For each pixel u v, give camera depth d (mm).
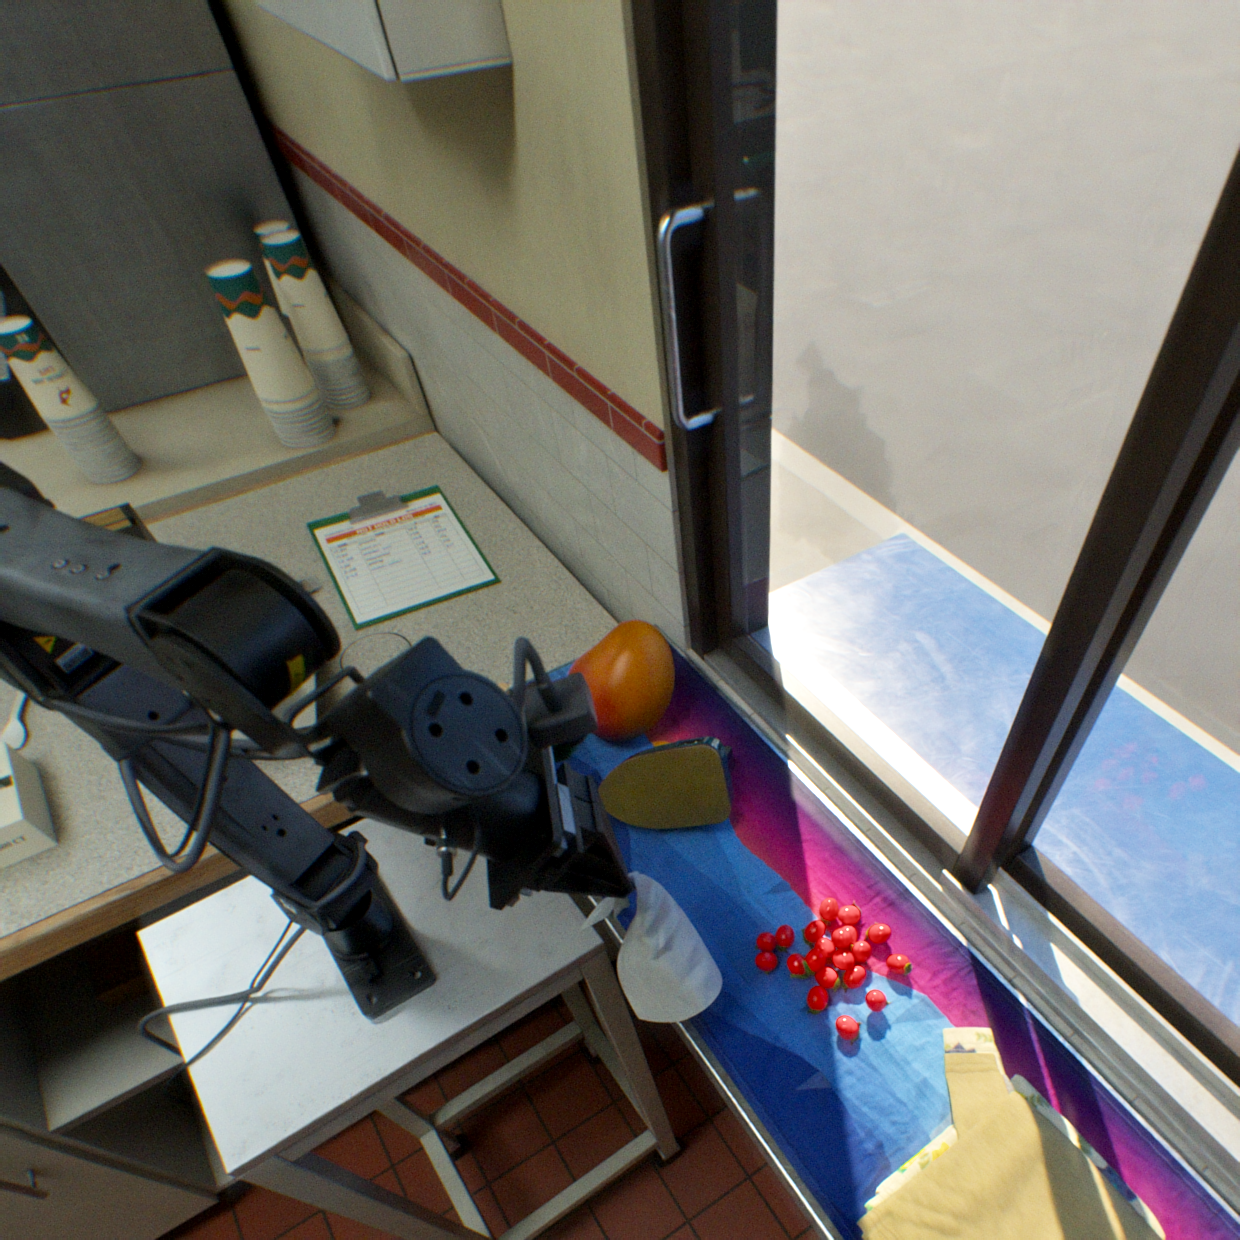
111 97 1207
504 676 1053
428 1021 734
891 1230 599
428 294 1136
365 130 1021
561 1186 1553
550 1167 1574
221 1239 1507
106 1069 1153
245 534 1241
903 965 723
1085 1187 597
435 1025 732
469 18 632
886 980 739
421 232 1037
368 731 343
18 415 1393
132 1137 1283
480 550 1206
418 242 1047
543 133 682
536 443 1075
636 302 694
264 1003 746
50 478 1339
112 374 1426
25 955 849
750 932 770
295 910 661
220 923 796
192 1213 1424
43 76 1158
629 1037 987
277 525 1254
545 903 805
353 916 722
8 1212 1143
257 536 1238
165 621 338
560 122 653
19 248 1259
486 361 1077
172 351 1451
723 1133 1607
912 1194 607
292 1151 699
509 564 1190
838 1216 624
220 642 341
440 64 641
